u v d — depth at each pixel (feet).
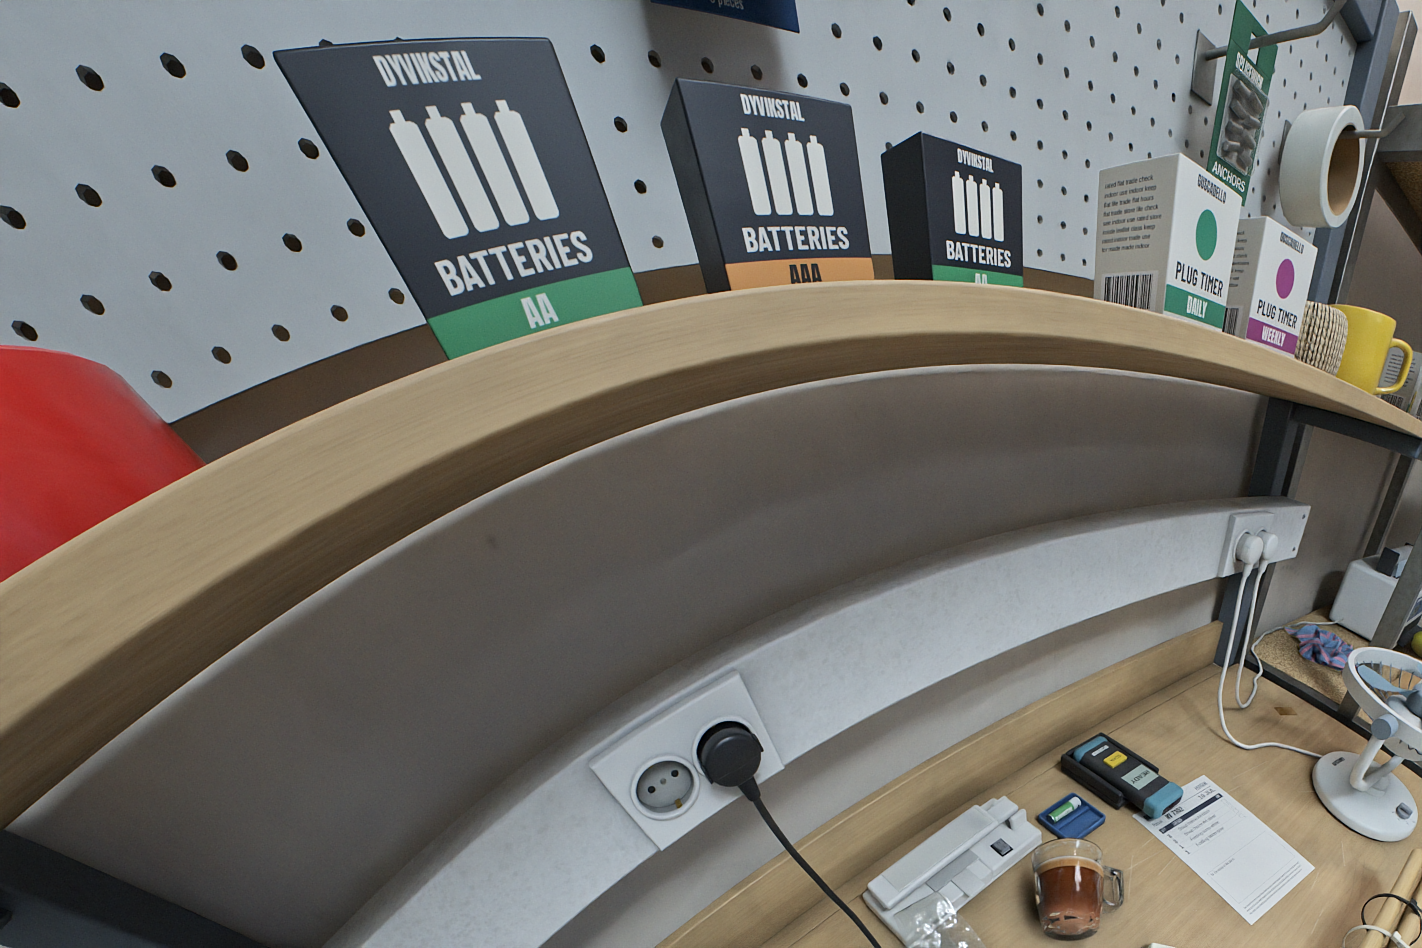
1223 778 2.184
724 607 0.957
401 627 0.432
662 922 1.417
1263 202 0.630
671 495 0.679
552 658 0.717
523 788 0.642
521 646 0.647
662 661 0.931
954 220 0.306
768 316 0.212
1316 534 2.675
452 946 0.620
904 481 1.020
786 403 0.685
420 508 0.226
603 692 0.862
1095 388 1.086
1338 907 1.820
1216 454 1.607
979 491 1.182
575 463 0.499
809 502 0.907
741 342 0.218
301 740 0.367
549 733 0.810
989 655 1.276
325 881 0.498
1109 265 0.473
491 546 0.483
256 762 0.313
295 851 0.424
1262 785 2.171
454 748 0.639
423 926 0.552
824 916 1.783
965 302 0.286
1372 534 3.134
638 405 0.282
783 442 0.752
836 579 1.118
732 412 0.630
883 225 0.426
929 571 0.991
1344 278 0.926
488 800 0.635
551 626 0.674
